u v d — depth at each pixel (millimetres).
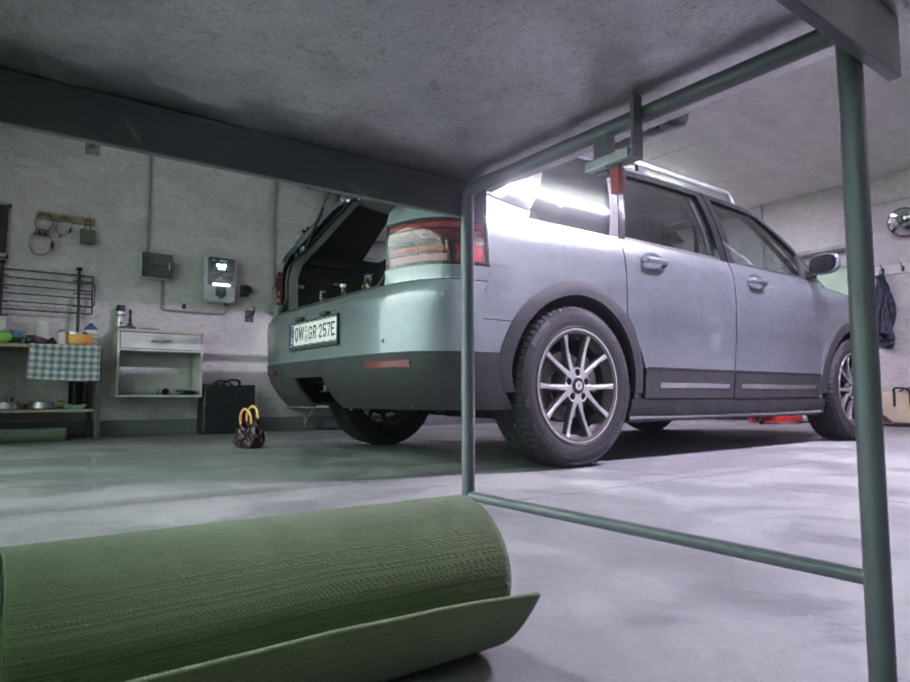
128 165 5170
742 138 5977
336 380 2807
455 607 630
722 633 819
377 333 2512
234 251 5633
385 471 2588
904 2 613
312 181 944
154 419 5160
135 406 5083
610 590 1001
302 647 538
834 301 4212
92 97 779
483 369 2440
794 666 719
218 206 5577
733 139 6000
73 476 2447
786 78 4847
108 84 767
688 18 635
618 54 702
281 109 835
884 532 567
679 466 2748
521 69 734
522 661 734
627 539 1356
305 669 551
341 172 974
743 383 3506
